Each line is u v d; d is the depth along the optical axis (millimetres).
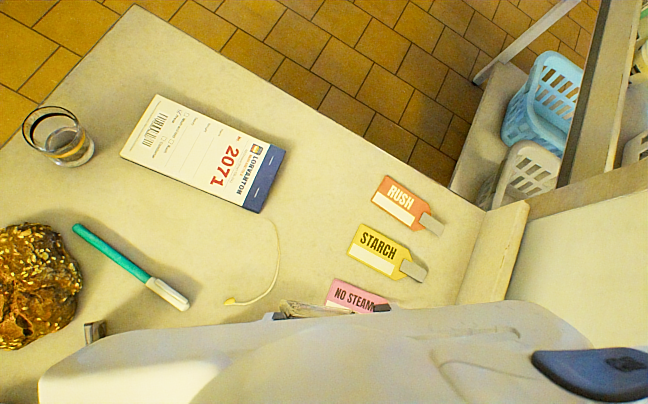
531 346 134
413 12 1763
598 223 437
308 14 1568
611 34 867
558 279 450
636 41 879
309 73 1506
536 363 84
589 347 133
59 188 404
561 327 150
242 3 1477
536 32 1415
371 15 1676
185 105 470
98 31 1270
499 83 1568
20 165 396
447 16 1830
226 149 463
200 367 112
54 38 1217
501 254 491
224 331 168
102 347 145
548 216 525
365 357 71
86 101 432
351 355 72
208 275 435
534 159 1270
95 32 1266
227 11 1448
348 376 63
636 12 829
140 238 420
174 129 447
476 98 1770
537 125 1254
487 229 554
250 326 173
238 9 1466
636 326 335
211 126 463
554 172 1284
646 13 927
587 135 765
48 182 401
